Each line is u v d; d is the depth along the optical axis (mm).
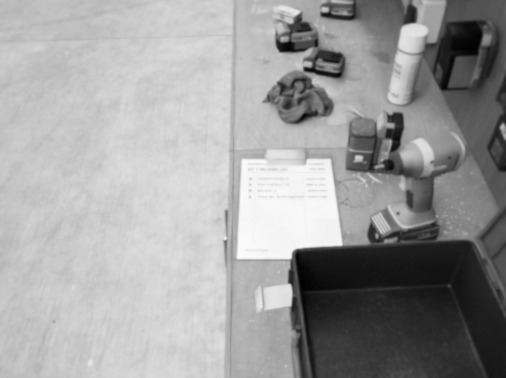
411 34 1199
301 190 1115
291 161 1177
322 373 812
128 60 3293
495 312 763
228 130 2738
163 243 2188
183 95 2988
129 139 2707
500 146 898
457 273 892
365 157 1127
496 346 765
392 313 886
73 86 3091
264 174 1155
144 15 3747
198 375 1761
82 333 1890
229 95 2975
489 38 1024
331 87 1407
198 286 2025
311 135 1259
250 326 886
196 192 2405
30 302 1993
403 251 847
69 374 1777
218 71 3166
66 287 2039
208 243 2181
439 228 1032
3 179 2510
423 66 1471
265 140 1250
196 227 2248
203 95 2982
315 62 1432
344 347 843
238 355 848
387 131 1068
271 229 1037
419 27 1222
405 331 860
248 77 1456
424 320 874
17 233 2253
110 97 2995
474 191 1105
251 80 1444
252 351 852
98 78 3148
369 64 1487
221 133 2721
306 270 874
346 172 1159
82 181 2483
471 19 1175
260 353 849
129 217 2303
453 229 1030
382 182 1133
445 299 903
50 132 2770
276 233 1029
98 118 2850
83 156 2618
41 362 1812
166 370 1777
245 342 864
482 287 801
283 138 1253
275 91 1342
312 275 886
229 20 3652
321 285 910
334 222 1046
